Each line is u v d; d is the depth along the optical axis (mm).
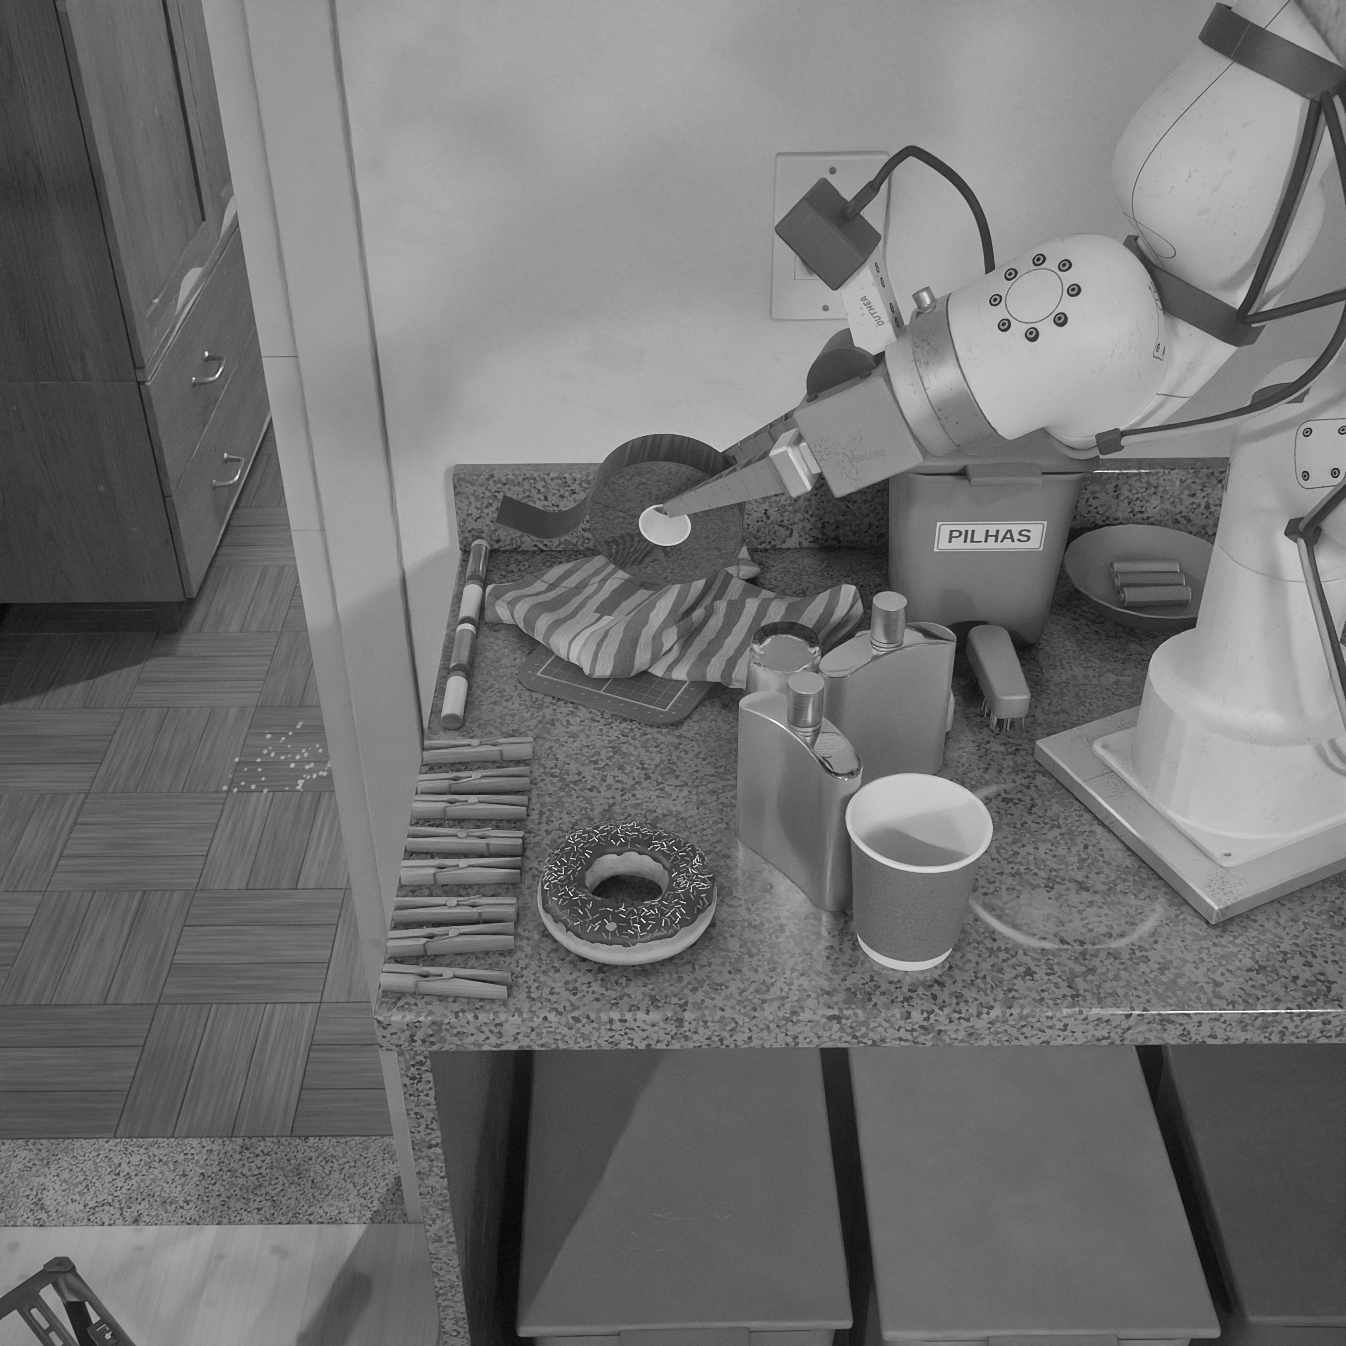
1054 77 1083
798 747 916
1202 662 961
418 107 1093
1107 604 1170
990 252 801
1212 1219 1340
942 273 1164
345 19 1060
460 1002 901
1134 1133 1393
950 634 1005
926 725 1029
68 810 2402
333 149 1101
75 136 2233
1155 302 743
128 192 2393
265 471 3224
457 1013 895
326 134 1095
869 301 778
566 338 1193
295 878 2281
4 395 2464
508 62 1076
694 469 847
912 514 1099
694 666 1129
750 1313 1259
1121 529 1258
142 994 2108
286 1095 1974
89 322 2395
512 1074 1467
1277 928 942
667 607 1147
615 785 1050
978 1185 1352
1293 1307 1259
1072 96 1091
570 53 1073
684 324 1187
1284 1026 899
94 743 2530
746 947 933
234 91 1088
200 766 2482
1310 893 965
